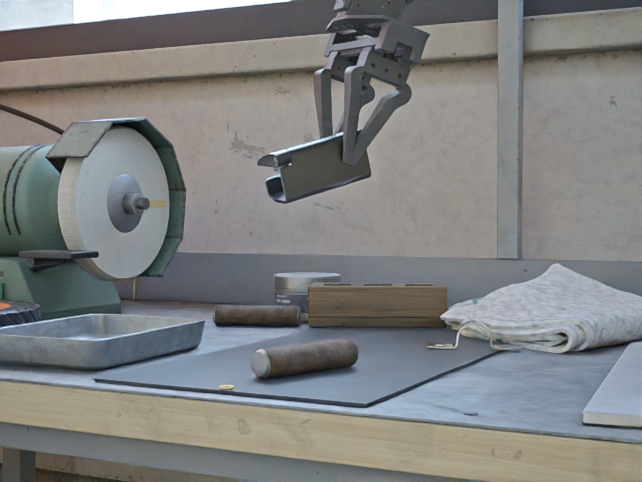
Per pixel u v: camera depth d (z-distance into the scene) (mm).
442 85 1499
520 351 1075
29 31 1830
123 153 1323
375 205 1553
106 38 1754
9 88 1831
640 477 665
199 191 1694
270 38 1610
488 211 1474
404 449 739
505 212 1395
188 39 1679
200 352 1069
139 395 844
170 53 1670
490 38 1429
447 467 724
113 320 1160
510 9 1384
